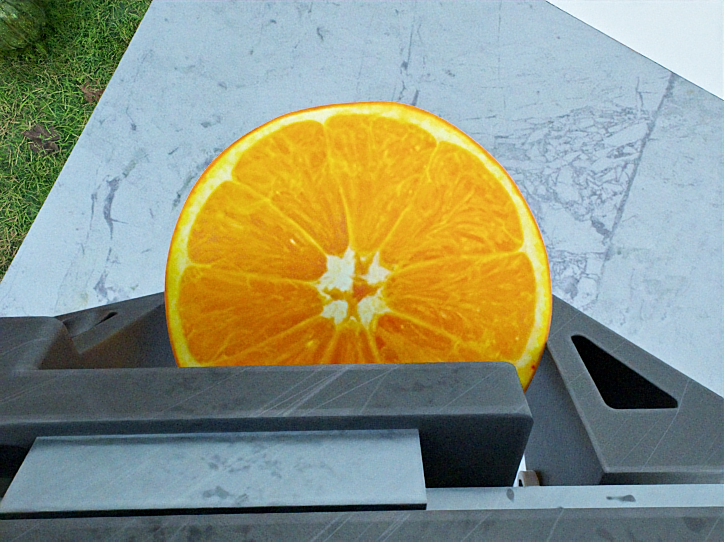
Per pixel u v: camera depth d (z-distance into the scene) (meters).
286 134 0.092
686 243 0.385
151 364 0.094
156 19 0.377
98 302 0.381
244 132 0.379
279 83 0.379
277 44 0.378
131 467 0.051
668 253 0.385
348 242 0.094
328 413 0.053
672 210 0.384
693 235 0.385
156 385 0.056
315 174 0.093
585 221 0.383
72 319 0.090
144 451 0.053
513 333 0.096
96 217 0.380
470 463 0.058
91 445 0.053
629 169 0.383
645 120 0.382
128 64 0.377
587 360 0.099
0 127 1.150
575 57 0.381
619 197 0.383
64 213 0.379
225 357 0.095
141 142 0.379
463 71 0.380
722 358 0.387
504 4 0.379
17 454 0.061
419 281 0.095
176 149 0.379
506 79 0.380
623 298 0.385
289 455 0.052
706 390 0.086
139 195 0.380
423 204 0.094
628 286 0.385
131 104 0.378
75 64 1.149
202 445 0.053
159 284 0.381
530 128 0.381
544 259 0.095
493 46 0.380
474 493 0.054
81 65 1.147
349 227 0.094
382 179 0.093
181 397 0.055
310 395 0.055
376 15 0.378
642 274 0.385
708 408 0.083
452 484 0.061
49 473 0.051
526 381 0.097
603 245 0.384
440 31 0.379
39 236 0.379
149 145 0.379
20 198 1.155
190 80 0.378
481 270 0.095
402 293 0.095
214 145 0.379
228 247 0.093
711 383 0.387
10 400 0.055
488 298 0.096
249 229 0.093
